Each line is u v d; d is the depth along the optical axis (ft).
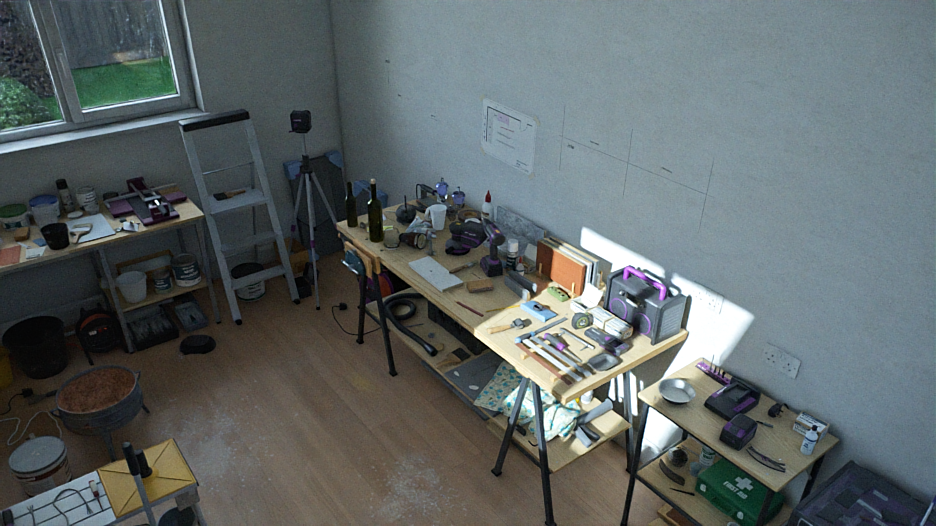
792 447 8.254
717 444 8.292
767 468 7.972
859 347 7.881
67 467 10.959
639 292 9.520
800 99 7.534
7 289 13.795
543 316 9.958
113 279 14.165
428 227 12.475
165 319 14.807
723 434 8.244
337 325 14.793
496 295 10.572
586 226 10.879
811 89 7.406
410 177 14.788
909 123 6.750
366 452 11.674
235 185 15.724
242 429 12.130
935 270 6.978
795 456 8.131
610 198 10.275
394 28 13.488
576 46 9.878
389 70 14.118
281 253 15.123
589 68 9.811
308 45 15.338
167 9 13.692
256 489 10.993
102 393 12.159
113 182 14.124
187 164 14.868
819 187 7.671
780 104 7.732
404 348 14.116
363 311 13.647
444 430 12.122
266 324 14.818
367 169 16.274
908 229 7.062
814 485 8.961
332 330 14.639
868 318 7.690
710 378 9.331
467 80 12.150
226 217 15.928
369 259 11.496
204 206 14.037
